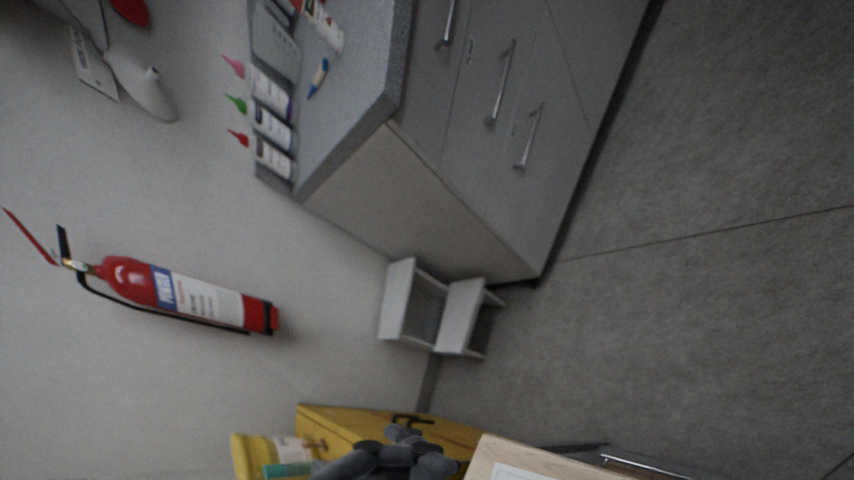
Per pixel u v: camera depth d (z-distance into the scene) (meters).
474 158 0.676
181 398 0.975
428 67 0.531
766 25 0.670
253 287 0.936
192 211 0.766
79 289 0.717
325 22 0.519
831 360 0.674
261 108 0.691
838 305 0.656
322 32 0.529
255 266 0.910
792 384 0.722
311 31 0.627
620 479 0.337
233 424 1.130
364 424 0.922
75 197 0.645
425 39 0.508
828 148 0.635
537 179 0.822
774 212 0.702
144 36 0.596
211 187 0.764
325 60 0.592
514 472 0.448
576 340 1.091
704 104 0.760
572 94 0.747
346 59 0.549
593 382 1.069
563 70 0.697
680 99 0.791
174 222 0.756
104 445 0.913
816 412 0.701
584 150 0.874
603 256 0.984
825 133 0.635
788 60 0.655
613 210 0.943
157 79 0.610
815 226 0.662
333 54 0.578
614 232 0.950
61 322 0.728
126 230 0.714
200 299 0.767
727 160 0.745
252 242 0.875
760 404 0.768
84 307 0.738
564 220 1.058
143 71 0.590
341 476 0.159
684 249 0.831
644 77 0.838
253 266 0.907
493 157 0.704
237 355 1.011
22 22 0.518
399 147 0.597
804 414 0.716
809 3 0.625
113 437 0.917
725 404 0.817
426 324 1.467
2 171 0.578
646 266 0.902
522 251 0.939
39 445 0.821
